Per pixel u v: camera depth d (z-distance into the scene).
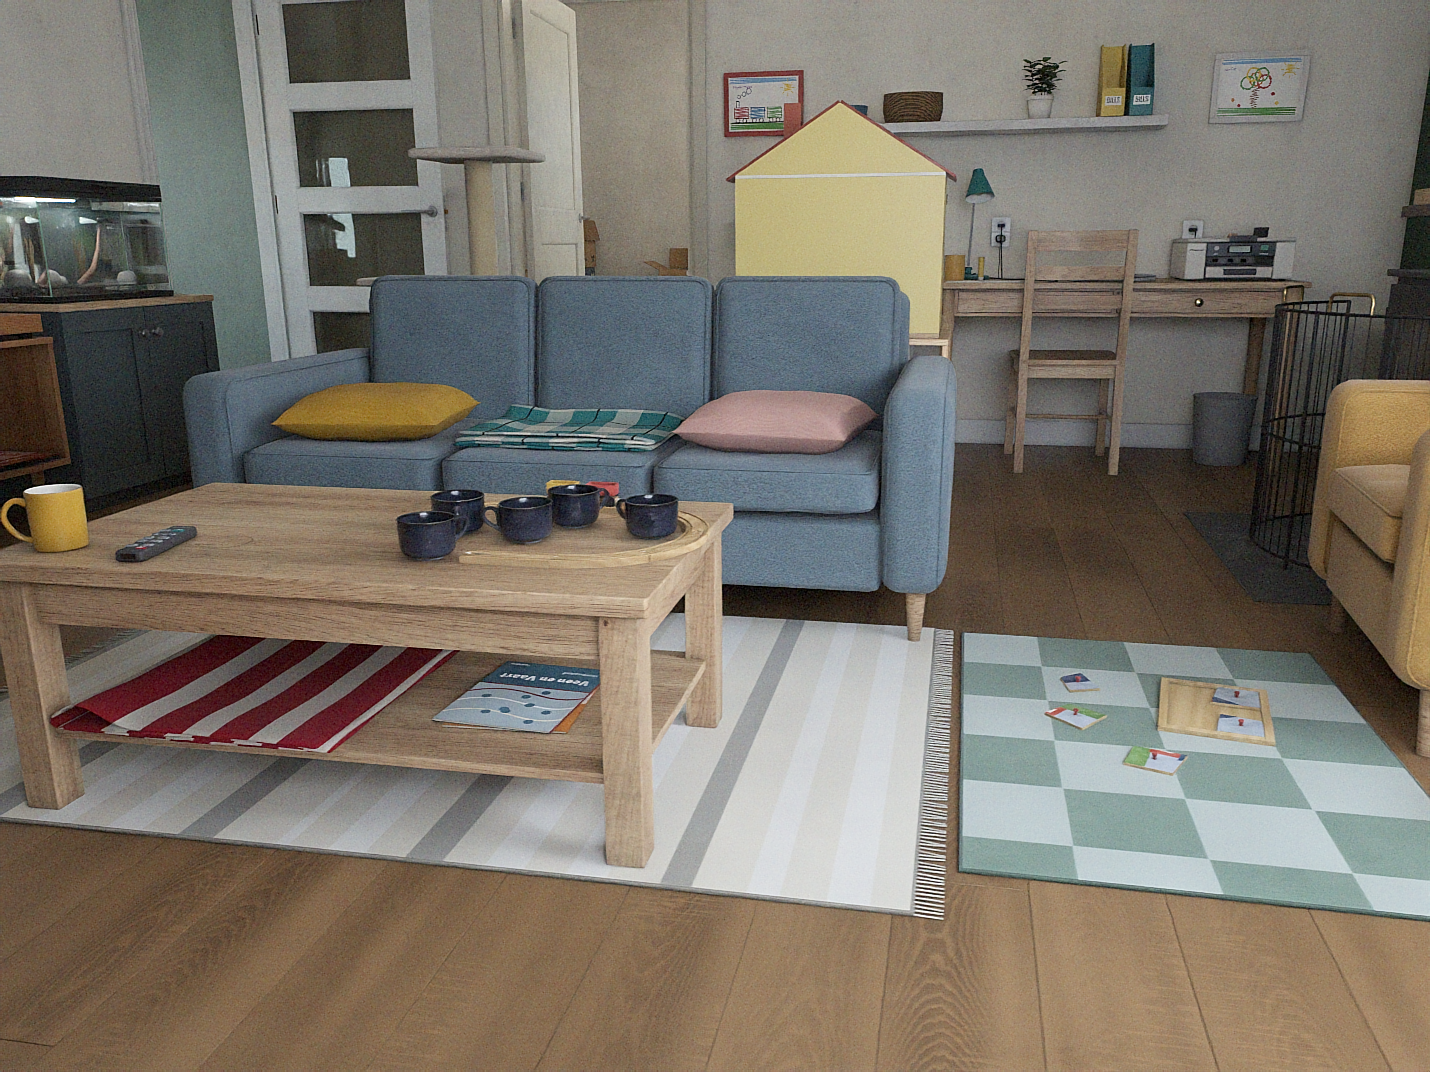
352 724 1.879
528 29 5.541
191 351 4.481
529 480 2.701
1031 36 4.903
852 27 5.034
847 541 2.613
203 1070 1.320
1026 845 1.781
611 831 1.714
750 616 2.896
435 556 1.774
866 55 5.051
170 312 4.344
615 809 1.703
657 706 1.962
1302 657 2.578
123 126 4.621
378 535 1.943
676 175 9.071
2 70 4.047
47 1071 1.322
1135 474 4.628
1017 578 3.211
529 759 1.764
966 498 4.215
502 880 1.703
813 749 2.120
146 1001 1.440
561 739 1.834
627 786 1.689
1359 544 2.414
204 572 1.729
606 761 1.686
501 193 5.511
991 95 4.991
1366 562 2.338
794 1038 1.363
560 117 6.102
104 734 1.880
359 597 1.677
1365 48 4.676
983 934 1.564
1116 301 4.469
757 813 1.884
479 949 1.537
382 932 1.577
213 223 5.907
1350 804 1.910
